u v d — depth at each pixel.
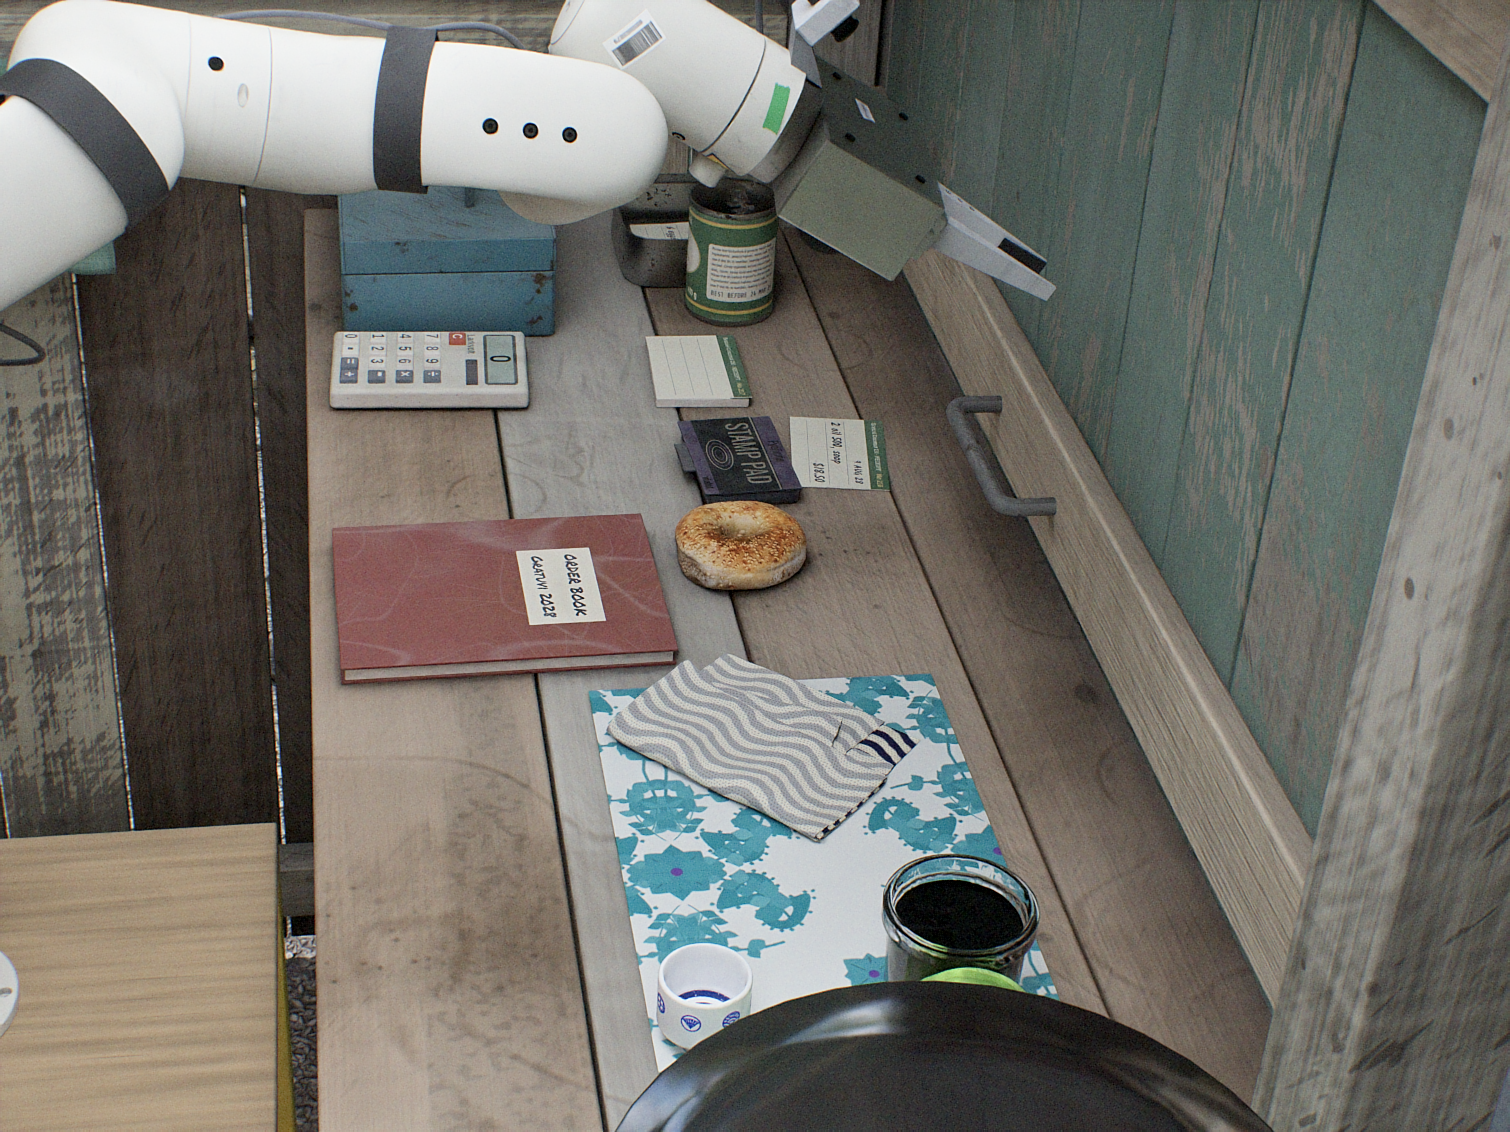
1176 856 1.459
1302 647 1.262
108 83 1.127
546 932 1.365
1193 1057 1.310
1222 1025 1.333
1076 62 1.601
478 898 1.386
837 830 1.458
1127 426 1.530
